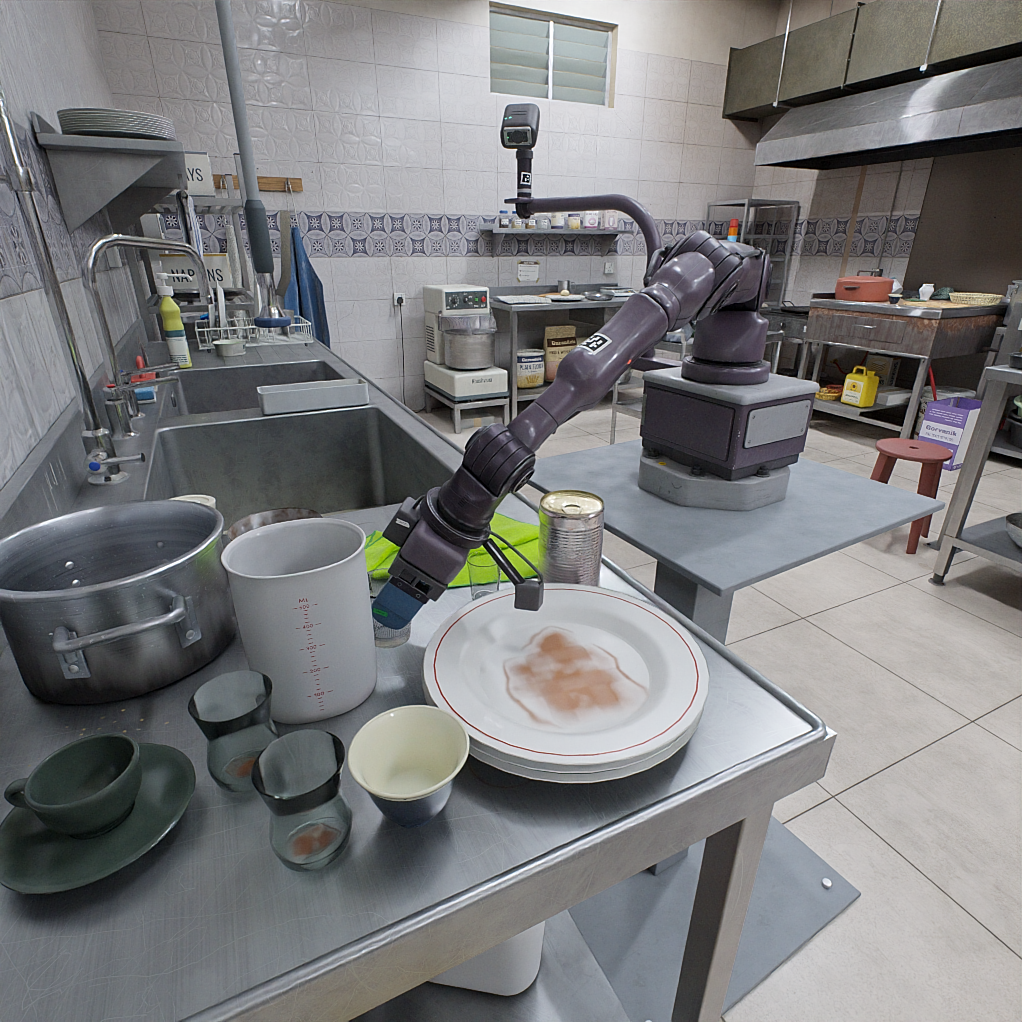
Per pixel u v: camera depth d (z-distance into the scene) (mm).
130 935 354
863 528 839
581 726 479
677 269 565
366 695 535
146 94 3595
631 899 1266
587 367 521
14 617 493
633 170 5138
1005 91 3308
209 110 3752
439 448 1209
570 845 401
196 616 559
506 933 395
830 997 1111
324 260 4351
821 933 1215
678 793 439
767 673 1958
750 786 468
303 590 454
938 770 1594
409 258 4603
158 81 3597
